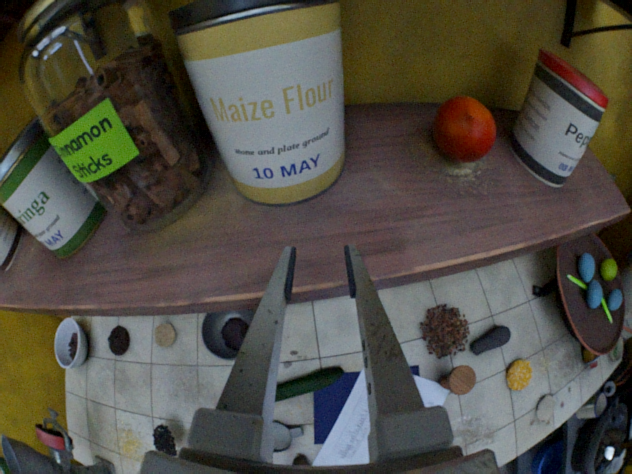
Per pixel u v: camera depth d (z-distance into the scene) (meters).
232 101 0.120
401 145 0.223
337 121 0.158
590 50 0.126
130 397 0.491
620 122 0.219
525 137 0.183
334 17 0.101
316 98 0.130
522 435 0.344
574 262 0.446
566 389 0.365
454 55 0.213
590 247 0.456
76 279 0.176
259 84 0.112
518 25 0.155
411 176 0.200
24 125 0.163
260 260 0.171
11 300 0.167
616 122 0.225
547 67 0.117
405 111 0.256
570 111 0.117
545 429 0.325
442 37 0.195
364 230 0.177
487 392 0.438
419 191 0.191
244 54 0.097
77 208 0.177
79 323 0.612
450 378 0.395
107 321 0.616
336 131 0.163
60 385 0.680
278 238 0.179
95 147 0.111
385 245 0.169
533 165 0.187
